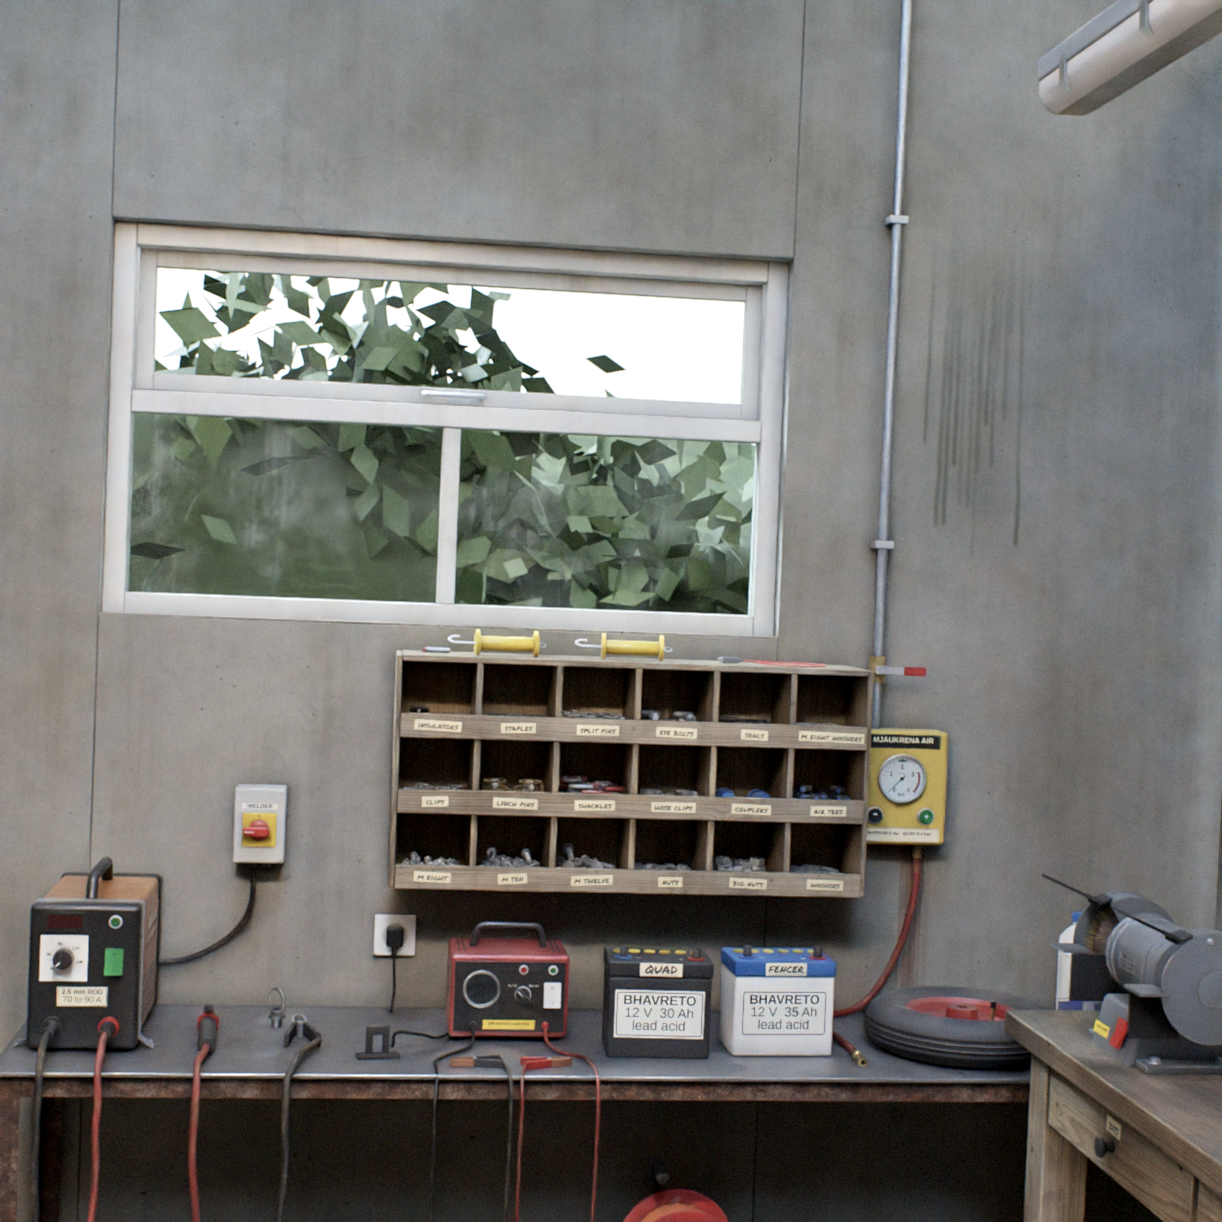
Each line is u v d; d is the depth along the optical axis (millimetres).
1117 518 4067
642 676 3934
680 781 3950
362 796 3886
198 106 3803
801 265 3965
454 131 3867
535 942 3778
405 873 3700
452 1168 3932
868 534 4000
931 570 4020
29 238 3770
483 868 3718
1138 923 3234
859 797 3846
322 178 3838
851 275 3979
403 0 3847
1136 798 4092
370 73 3843
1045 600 4053
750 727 3776
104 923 3445
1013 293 4023
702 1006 3578
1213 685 4105
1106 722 4078
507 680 3899
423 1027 3741
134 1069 3356
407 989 3909
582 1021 3843
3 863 3801
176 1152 3861
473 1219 3941
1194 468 4085
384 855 3895
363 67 3841
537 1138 3952
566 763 3920
